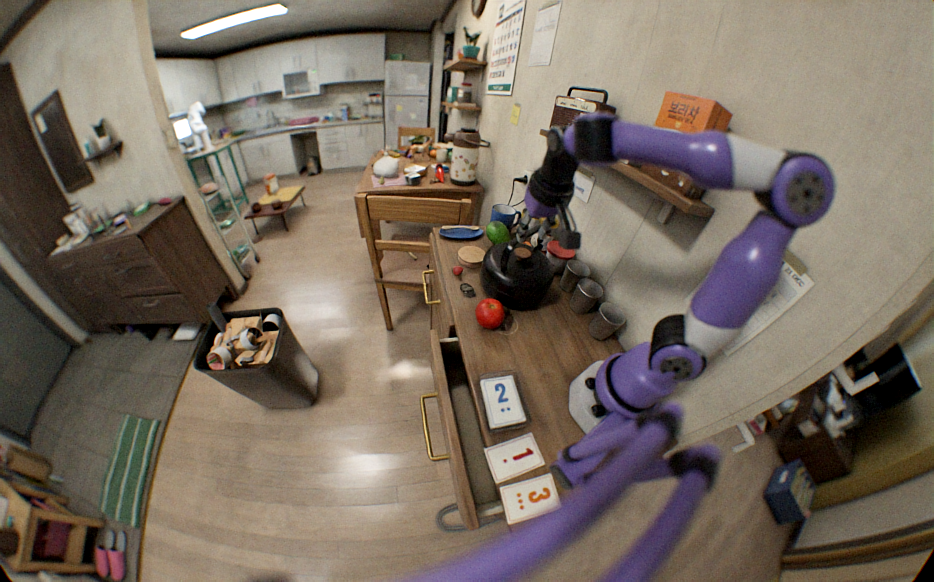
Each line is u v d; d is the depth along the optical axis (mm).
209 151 1690
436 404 1075
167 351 920
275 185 2177
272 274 1603
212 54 1694
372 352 1251
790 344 152
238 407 851
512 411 350
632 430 141
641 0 241
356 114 3007
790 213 90
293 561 431
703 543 438
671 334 227
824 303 111
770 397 167
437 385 428
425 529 641
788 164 80
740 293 143
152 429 564
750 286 133
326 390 1041
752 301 135
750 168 105
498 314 463
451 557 561
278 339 717
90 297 559
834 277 99
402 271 1137
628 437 144
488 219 1367
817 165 61
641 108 356
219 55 1810
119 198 621
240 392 714
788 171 81
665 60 265
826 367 98
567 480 217
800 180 75
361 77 2659
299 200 2612
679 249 342
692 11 170
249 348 669
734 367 234
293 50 2090
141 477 371
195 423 705
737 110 184
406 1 1529
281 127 2922
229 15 937
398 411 1024
